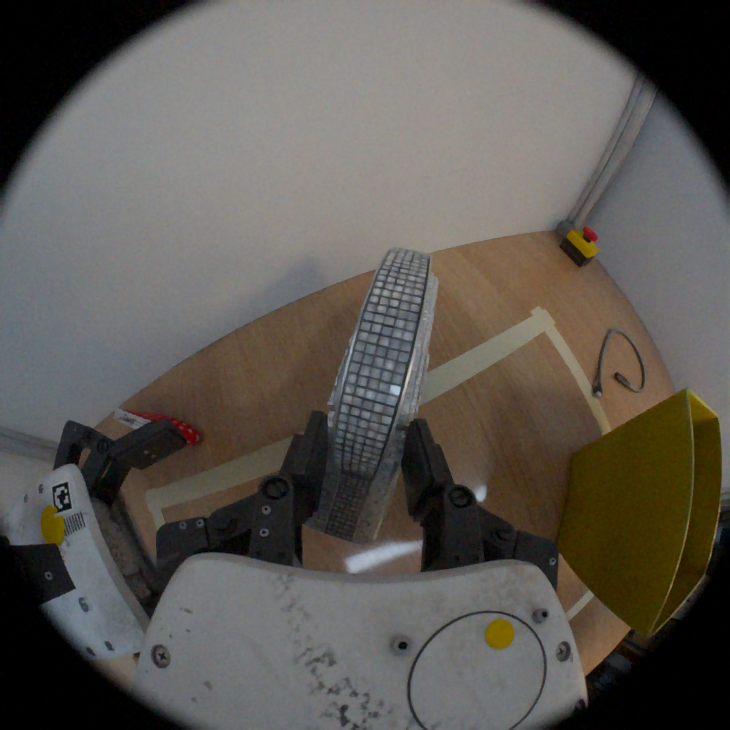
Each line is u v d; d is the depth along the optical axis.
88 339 0.120
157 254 0.123
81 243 0.059
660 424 0.063
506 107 0.096
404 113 0.106
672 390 0.183
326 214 0.184
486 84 0.073
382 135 0.124
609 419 0.190
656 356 0.218
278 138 0.099
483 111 0.105
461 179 0.190
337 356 0.242
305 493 0.066
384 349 0.051
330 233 0.207
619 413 0.191
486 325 0.251
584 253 0.274
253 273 0.206
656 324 0.212
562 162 0.168
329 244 0.220
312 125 0.099
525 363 0.230
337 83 0.071
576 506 0.138
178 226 0.117
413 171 0.168
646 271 0.197
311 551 0.166
